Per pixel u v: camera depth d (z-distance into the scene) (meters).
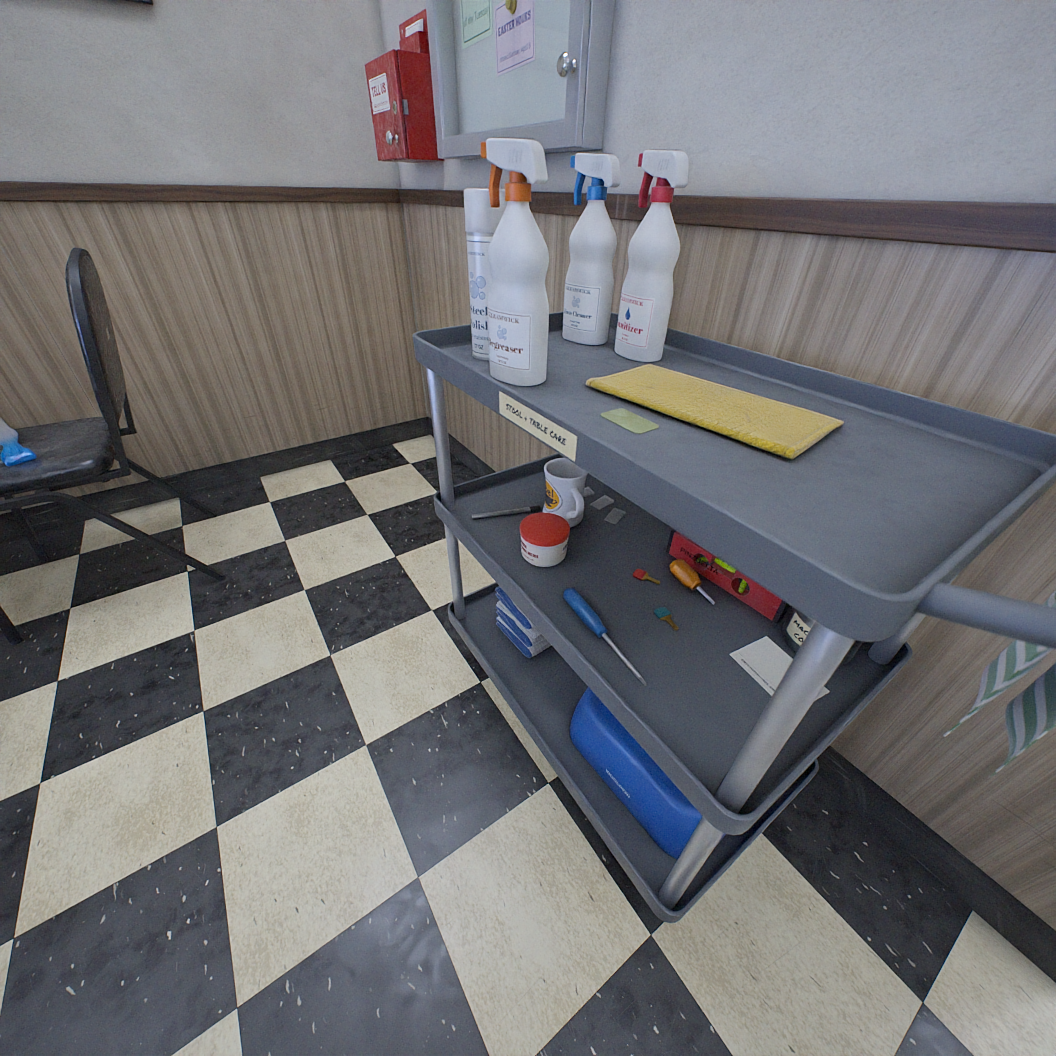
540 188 1.152
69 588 1.450
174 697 1.148
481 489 1.056
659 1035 0.701
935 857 0.856
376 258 1.850
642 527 0.952
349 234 1.758
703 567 0.839
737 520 0.351
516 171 0.547
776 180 0.718
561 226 1.130
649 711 0.614
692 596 0.791
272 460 2.015
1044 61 0.480
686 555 0.848
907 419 0.586
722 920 0.813
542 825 0.930
